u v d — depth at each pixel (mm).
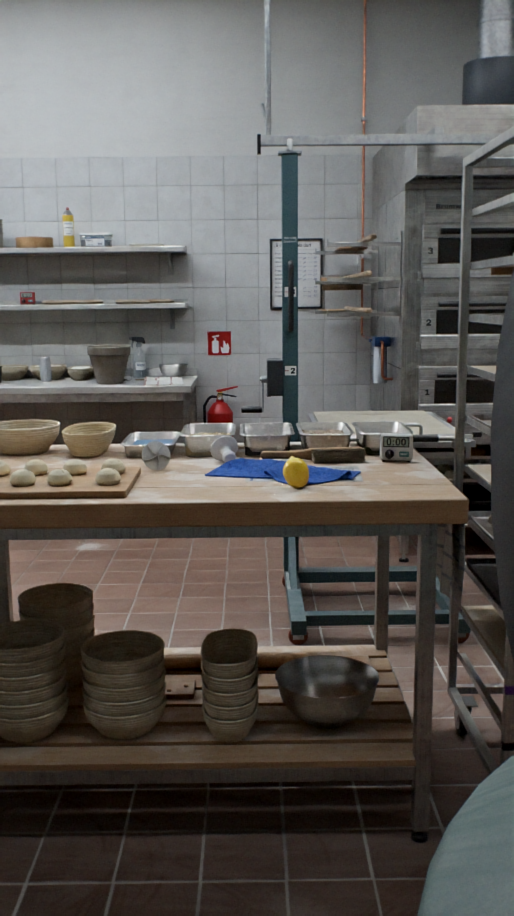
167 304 5306
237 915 1999
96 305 5304
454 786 2517
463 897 272
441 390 5299
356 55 5291
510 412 122
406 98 5337
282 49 5282
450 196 4286
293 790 2505
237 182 5420
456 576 2484
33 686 2258
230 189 5427
